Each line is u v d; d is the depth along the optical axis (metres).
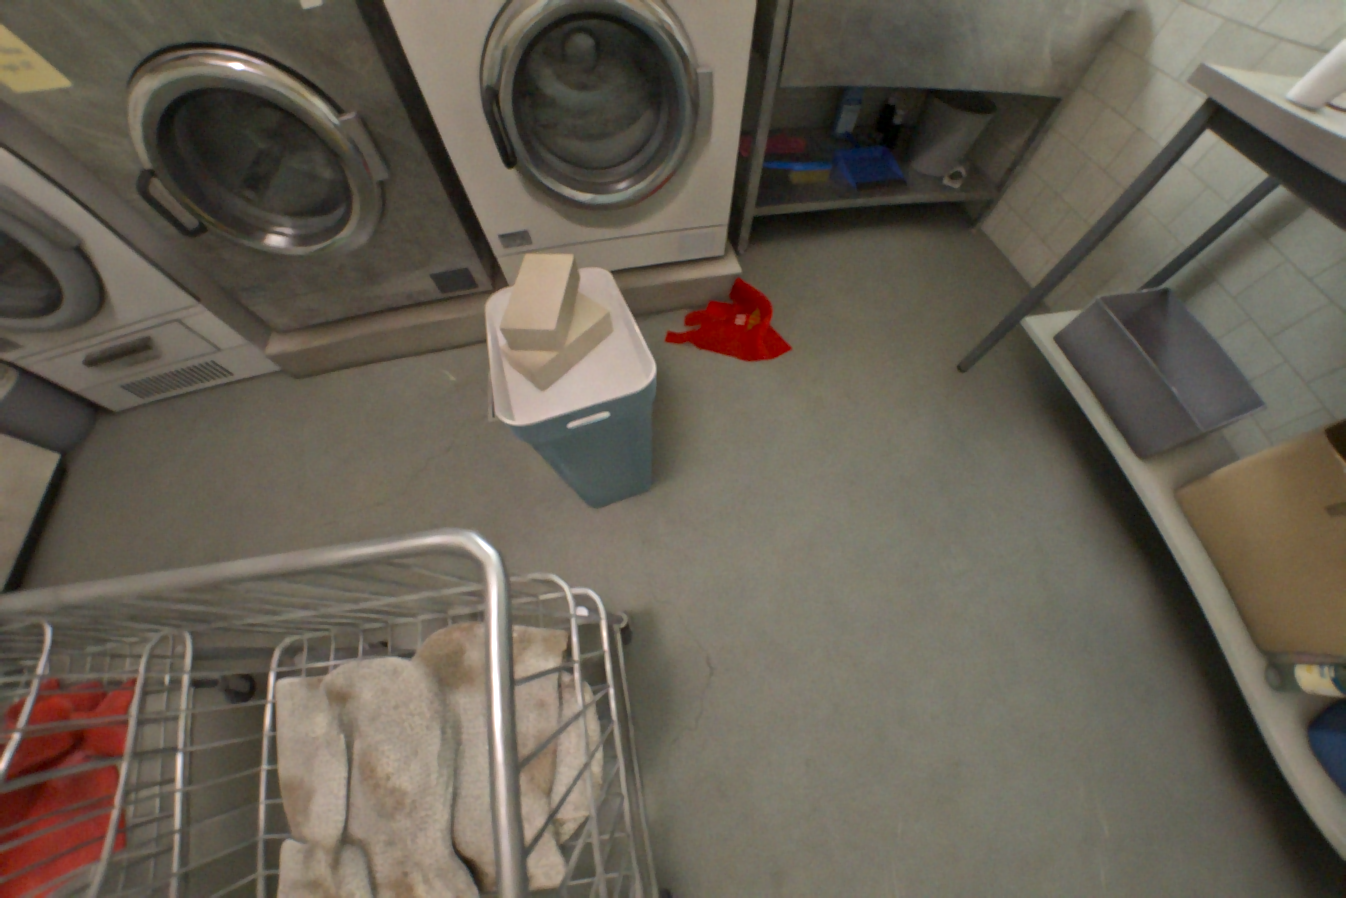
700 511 1.060
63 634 0.833
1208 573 0.779
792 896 0.702
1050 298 1.435
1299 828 0.697
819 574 0.993
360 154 0.756
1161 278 1.019
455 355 1.273
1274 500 0.651
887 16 0.866
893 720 0.848
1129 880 0.677
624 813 0.391
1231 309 0.893
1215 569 0.783
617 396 0.561
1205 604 0.756
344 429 1.144
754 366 1.276
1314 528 0.587
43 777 0.212
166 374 1.087
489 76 0.697
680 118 0.850
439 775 0.357
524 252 1.113
